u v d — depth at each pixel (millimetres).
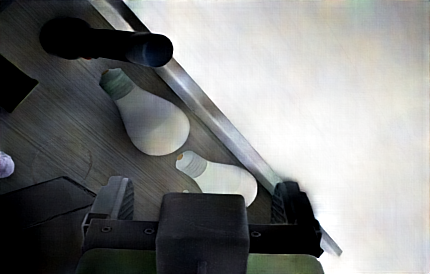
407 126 357
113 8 440
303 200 254
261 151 610
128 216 268
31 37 430
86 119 490
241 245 176
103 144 510
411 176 426
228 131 575
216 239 177
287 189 264
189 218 188
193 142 587
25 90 355
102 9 451
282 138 531
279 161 604
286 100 442
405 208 499
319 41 329
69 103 473
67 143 483
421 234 538
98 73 484
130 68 505
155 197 573
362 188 522
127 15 451
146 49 333
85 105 485
